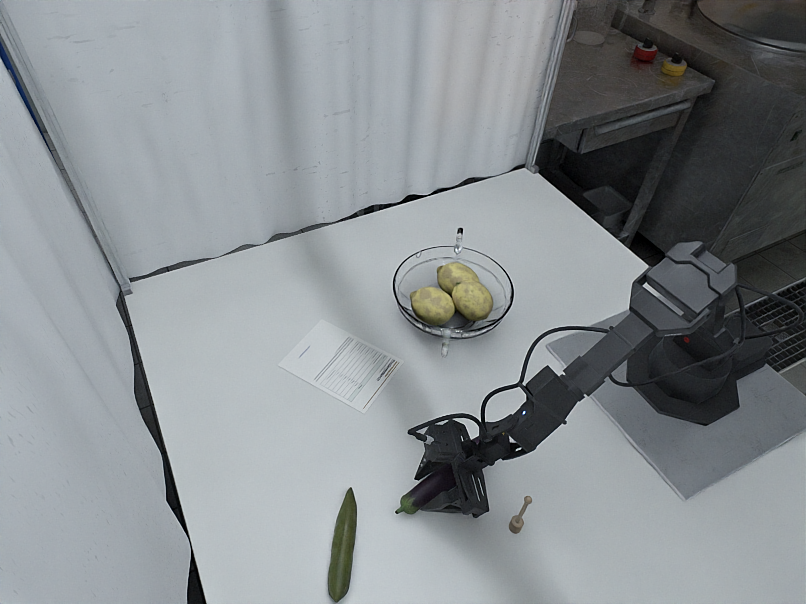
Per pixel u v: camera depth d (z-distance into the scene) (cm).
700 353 105.1
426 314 113.0
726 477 100.4
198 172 118.3
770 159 188.6
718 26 203.8
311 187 136.1
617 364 80.7
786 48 191.5
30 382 41.6
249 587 85.3
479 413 107.4
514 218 148.9
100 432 59.8
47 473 40.3
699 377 103.7
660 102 182.0
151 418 190.8
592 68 192.6
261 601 84.0
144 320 120.3
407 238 141.8
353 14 112.7
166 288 126.9
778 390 112.5
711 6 211.4
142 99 105.0
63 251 85.2
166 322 120.1
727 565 90.2
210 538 89.9
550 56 144.5
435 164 149.3
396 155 141.5
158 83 104.1
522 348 118.7
